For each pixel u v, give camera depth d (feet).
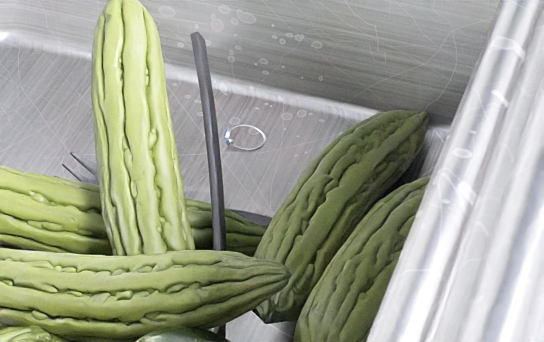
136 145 2.186
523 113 1.234
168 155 2.198
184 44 2.688
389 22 2.538
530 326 1.043
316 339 1.972
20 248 2.324
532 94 1.254
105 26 2.308
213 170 2.272
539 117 1.217
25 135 2.575
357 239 2.138
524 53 1.319
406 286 1.074
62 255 2.112
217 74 2.700
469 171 1.177
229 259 1.970
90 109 2.638
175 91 2.687
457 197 1.152
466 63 2.535
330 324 1.981
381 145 2.402
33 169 2.506
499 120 1.242
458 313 1.052
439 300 1.078
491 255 1.091
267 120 2.632
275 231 2.182
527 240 1.096
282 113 2.649
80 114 2.626
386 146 2.408
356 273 2.062
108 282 2.020
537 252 1.092
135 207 2.160
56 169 2.509
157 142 2.202
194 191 2.478
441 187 1.160
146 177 2.164
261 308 2.095
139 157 2.177
